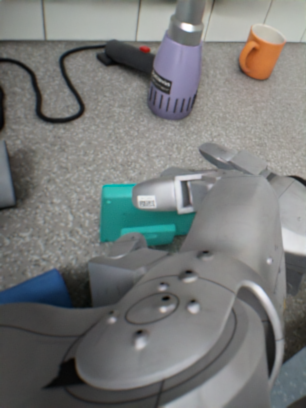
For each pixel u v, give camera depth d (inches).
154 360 2.96
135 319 3.34
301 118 28.23
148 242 15.83
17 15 21.33
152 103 21.85
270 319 4.59
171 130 21.87
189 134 22.21
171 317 3.36
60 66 21.98
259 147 23.81
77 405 2.72
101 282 6.46
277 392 44.66
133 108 22.01
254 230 5.80
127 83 23.48
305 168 24.03
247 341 3.36
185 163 20.39
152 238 15.69
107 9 24.16
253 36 27.70
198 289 3.90
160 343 3.09
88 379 2.91
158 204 9.03
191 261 4.56
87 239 15.26
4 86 19.49
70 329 3.72
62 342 3.51
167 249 16.28
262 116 26.47
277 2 32.59
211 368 3.00
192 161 20.69
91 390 2.86
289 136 25.94
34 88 19.92
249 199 6.39
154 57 21.93
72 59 23.15
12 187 13.85
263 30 29.85
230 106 25.88
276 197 7.71
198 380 2.88
